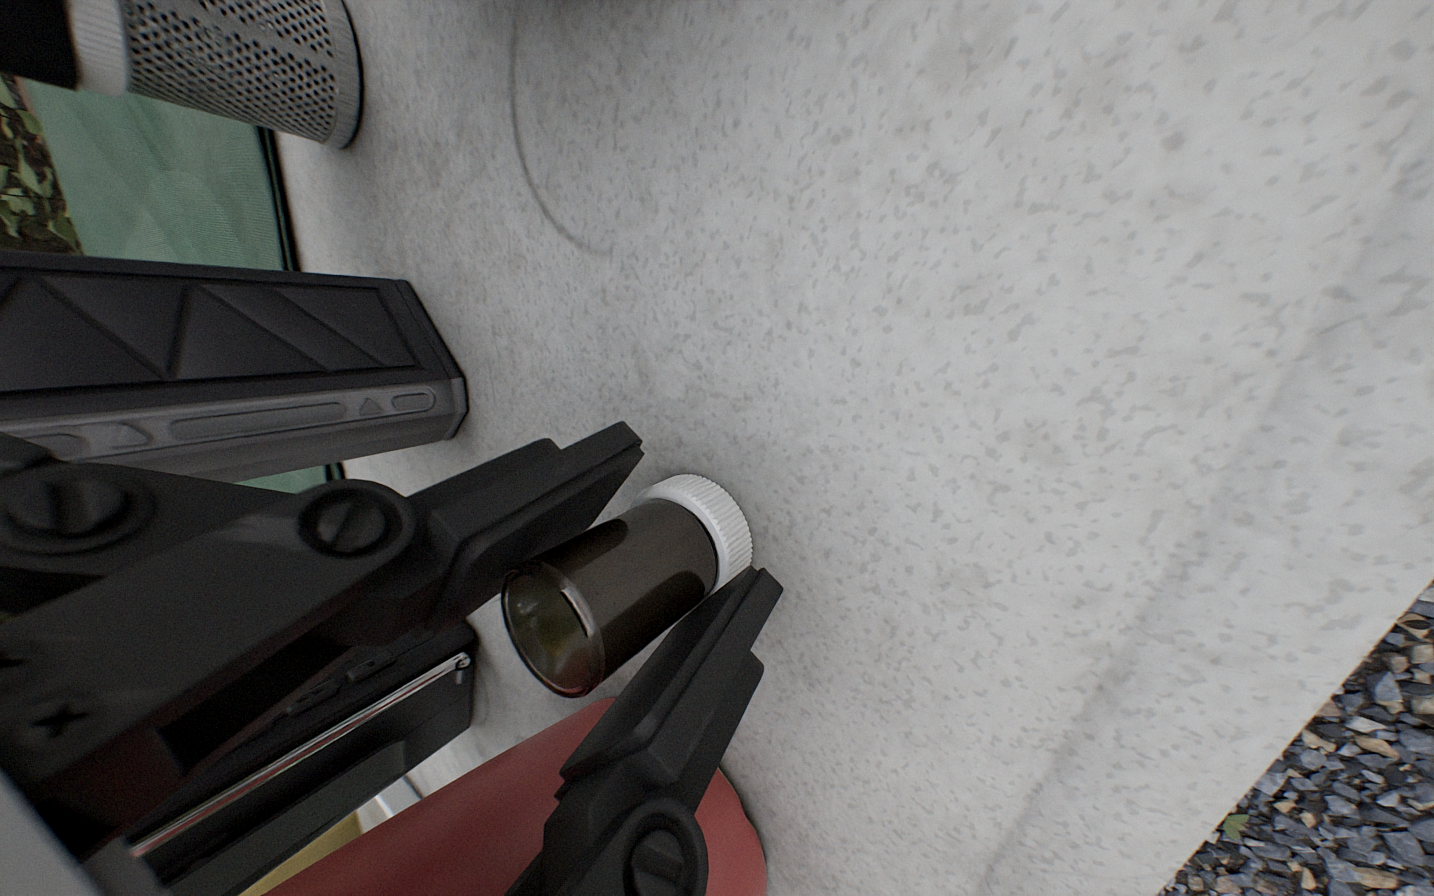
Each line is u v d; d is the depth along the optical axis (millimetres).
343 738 156
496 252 125
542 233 114
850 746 102
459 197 127
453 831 94
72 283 95
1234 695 64
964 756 88
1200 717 66
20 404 83
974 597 79
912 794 96
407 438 144
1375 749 575
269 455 115
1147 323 59
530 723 187
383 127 138
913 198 69
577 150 101
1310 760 612
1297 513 56
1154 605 67
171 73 113
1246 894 687
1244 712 64
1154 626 67
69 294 94
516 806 100
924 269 71
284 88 127
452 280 139
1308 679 60
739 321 90
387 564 52
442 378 141
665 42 84
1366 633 57
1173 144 54
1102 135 57
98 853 50
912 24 64
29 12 94
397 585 55
